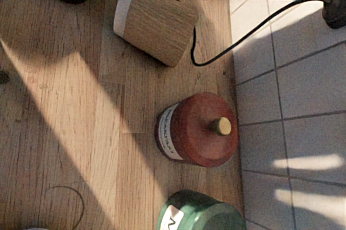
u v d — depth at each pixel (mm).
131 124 273
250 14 391
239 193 365
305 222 262
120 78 276
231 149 250
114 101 265
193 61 346
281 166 301
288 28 310
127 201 251
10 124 201
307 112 272
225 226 220
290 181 287
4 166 192
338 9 215
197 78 359
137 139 274
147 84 299
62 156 221
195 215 211
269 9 348
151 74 306
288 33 309
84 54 255
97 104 252
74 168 225
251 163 355
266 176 324
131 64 290
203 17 400
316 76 265
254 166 349
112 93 266
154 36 242
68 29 249
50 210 206
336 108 241
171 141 236
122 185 251
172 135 230
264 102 340
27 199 197
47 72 228
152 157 281
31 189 201
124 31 244
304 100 277
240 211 358
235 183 364
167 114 260
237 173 372
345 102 233
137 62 296
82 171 229
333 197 236
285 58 310
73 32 252
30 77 218
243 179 370
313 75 269
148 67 305
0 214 185
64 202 214
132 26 236
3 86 203
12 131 201
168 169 292
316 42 265
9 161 195
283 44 316
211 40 400
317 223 249
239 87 401
